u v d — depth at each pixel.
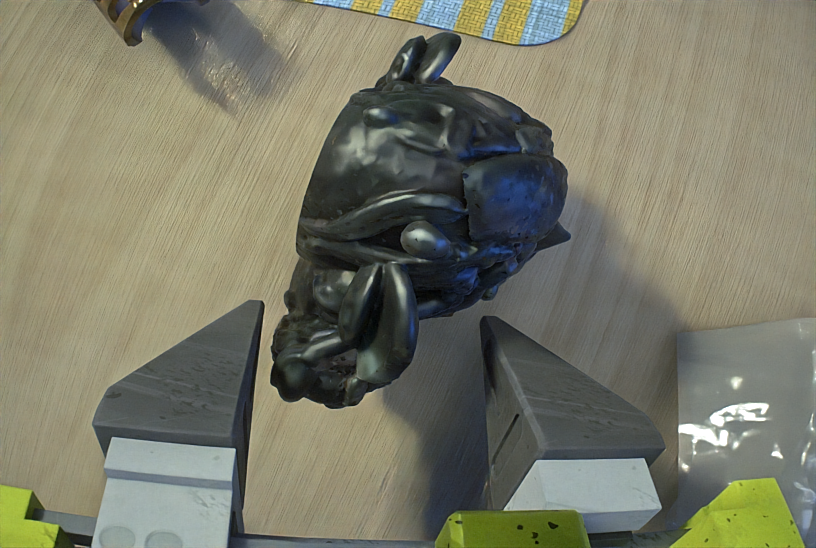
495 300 0.228
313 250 0.141
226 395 0.123
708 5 0.234
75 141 0.219
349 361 0.152
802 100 0.236
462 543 0.098
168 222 0.221
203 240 0.222
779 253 0.235
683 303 0.232
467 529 0.101
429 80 0.145
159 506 0.104
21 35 0.217
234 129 0.223
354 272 0.146
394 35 0.226
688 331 0.232
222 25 0.223
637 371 0.231
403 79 0.147
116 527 0.099
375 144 0.124
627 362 0.231
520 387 0.139
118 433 0.110
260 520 0.223
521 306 0.228
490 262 0.135
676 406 0.232
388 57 0.226
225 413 0.117
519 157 0.127
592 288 0.230
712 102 0.233
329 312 0.148
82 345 0.219
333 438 0.225
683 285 0.232
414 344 0.133
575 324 0.230
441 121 0.126
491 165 0.124
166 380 0.124
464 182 0.123
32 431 0.218
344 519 0.225
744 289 0.234
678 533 0.129
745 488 0.120
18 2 0.217
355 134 0.126
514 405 0.138
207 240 0.222
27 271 0.218
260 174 0.223
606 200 0.230
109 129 0.220
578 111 0.230
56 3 0.218
